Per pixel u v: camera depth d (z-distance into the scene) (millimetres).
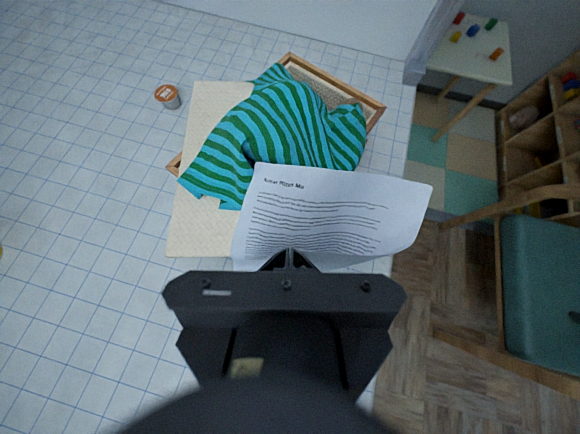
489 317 1046
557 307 690
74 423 280
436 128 1380
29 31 491
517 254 756
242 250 231
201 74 474
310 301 87
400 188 227
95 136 414
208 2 514
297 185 201
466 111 1092
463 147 1343
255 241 222
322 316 103
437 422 907
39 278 332
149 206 375
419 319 1029
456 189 1248
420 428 898
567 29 1009
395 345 990
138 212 371
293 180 204
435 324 1026
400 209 230
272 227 213
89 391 291
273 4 480
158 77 466
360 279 98
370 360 97
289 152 231
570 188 655
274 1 474
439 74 1343
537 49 1105
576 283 717
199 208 261
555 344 655
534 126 1149
